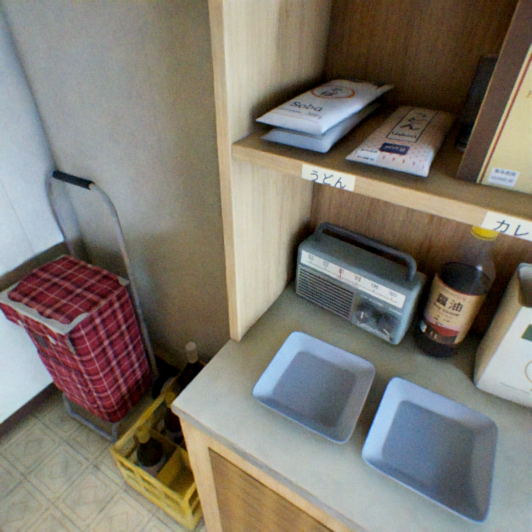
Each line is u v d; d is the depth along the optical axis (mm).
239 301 627
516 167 356
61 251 1346
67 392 1311
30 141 1127
